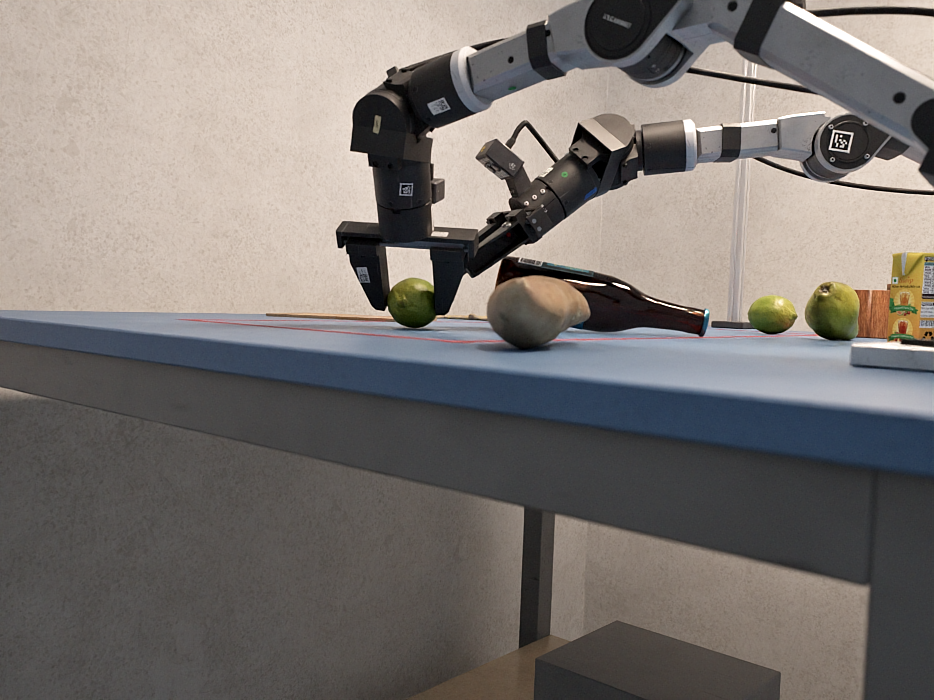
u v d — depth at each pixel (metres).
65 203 1.233
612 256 2.324
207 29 1.388
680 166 1.003
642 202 2.265
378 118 0.826
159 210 1.344
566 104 2.178
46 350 0.828
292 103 1.525
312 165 1.568
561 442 0.444
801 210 2.015
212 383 0.649
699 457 0.395
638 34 0.673
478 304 1.962
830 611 1.998
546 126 2.118
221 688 1.495
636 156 0.998
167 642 1.408
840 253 1.964
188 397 0.670
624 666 1.264
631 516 0.418
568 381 0.428
